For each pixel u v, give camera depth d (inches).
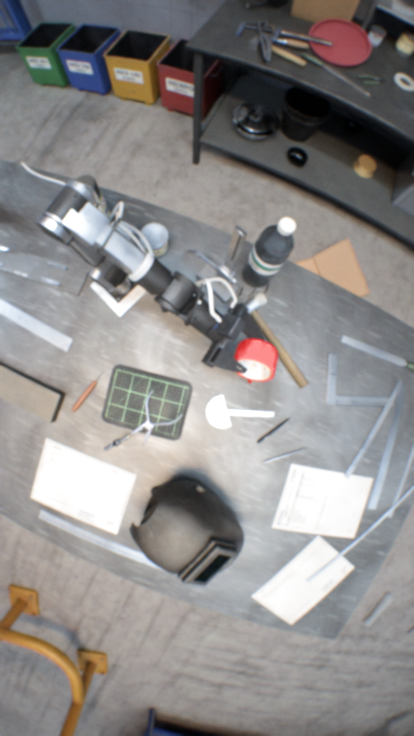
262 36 35.96
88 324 34.21
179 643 65.17
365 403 33.41
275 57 38.07
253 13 39.08
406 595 65.59
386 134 64.64
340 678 63.62
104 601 66.10
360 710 62.21
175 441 33.35
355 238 72.30
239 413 33.44
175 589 32.11
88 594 66.22
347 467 33.08
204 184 73.19
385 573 66.26
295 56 36.78
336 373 33.35
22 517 32.67
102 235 18.22
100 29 61.19
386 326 34.19
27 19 59.37
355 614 65.43
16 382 32.21
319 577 32.09
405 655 63.81
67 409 33.58
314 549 32.35
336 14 35.55
